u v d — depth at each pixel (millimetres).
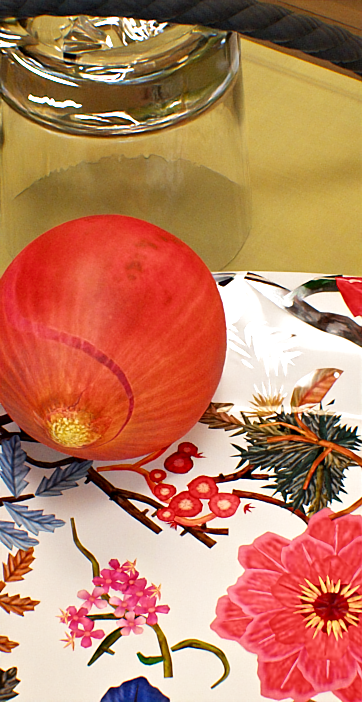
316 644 559
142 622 566
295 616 566
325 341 624
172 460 606
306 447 608
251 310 628
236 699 548
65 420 550
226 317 627
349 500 594
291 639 560
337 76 735
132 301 555
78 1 598
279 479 600
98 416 552
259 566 578
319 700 547
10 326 563
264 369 623
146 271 561
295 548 582
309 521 589
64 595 573
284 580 574
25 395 558
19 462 601
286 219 684
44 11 602
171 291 562
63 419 550
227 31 606
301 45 614
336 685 550
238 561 580
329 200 690
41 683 553
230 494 596
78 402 550
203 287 574
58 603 572
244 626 564
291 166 702
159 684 552
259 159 705
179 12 599
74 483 601
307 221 683
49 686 553
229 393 621
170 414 566
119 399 554
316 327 625
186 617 567
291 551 581
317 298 628
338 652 557
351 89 730
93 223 575
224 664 556
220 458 606
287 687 550
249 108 724
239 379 622
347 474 601
